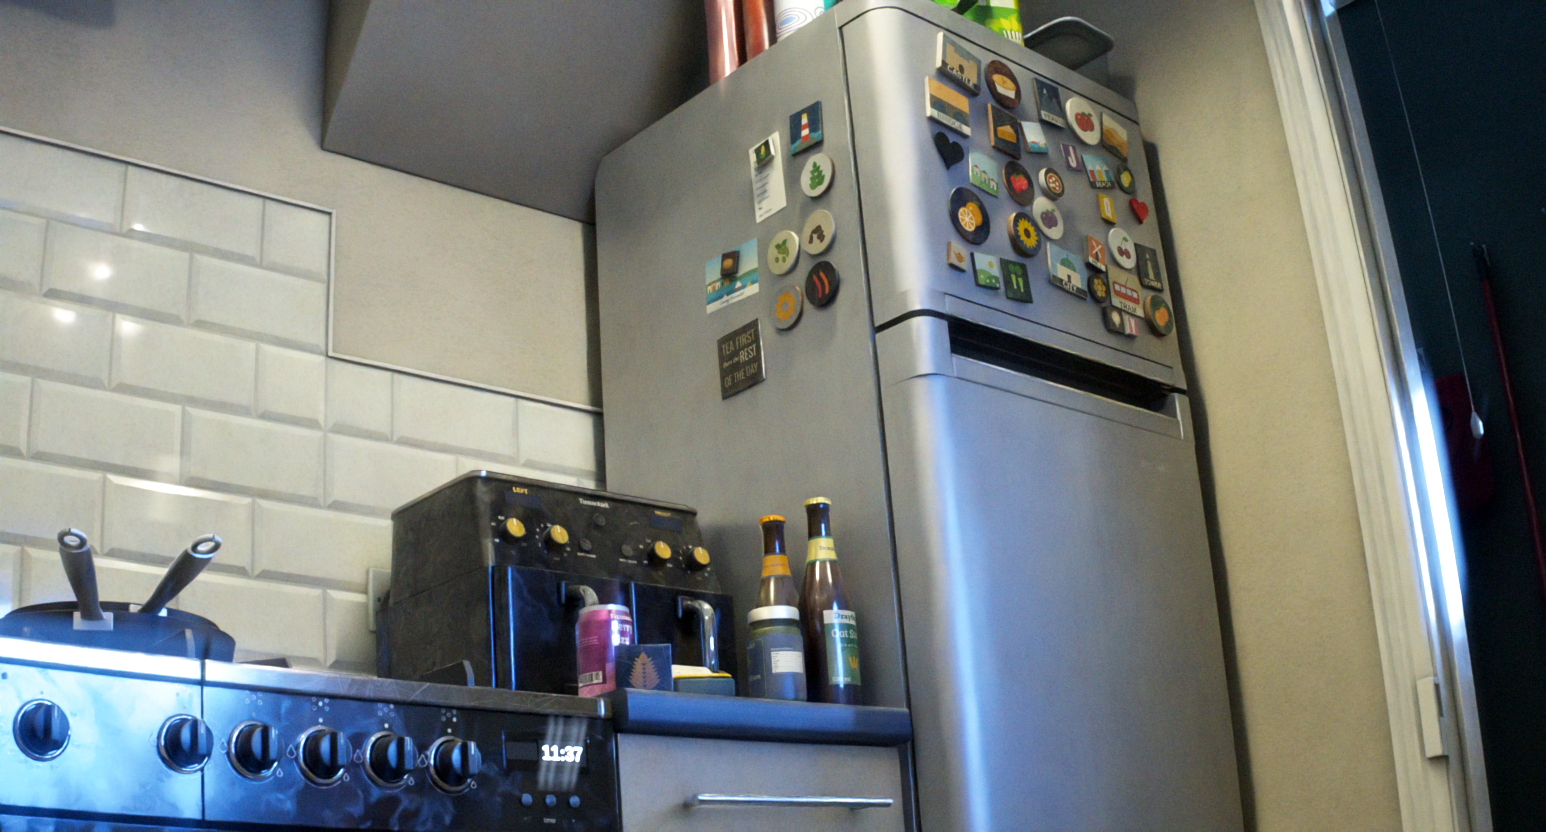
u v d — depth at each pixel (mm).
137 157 2136
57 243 2013
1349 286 2276
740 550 2223
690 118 2464
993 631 1961
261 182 2263
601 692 1796
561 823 1583
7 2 2051
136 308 2071
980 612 1955
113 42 2153
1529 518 2893
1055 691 2009
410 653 2045
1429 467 2208
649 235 2494
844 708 1861
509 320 2496
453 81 2430
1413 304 3200
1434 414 3069
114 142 2117
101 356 2017
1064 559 2095
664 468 2375
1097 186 2400
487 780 1541
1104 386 2374
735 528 2238
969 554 1971
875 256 2117
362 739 1465
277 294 2224
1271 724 2273
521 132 2527
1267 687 2290
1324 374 2300
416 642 2037
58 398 1960
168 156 2170
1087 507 2160
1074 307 2272
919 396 2026
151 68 2185
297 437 2185
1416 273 3203
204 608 2021
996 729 1916
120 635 1541
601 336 2547
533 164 2559
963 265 2112
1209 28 2545
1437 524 2177
